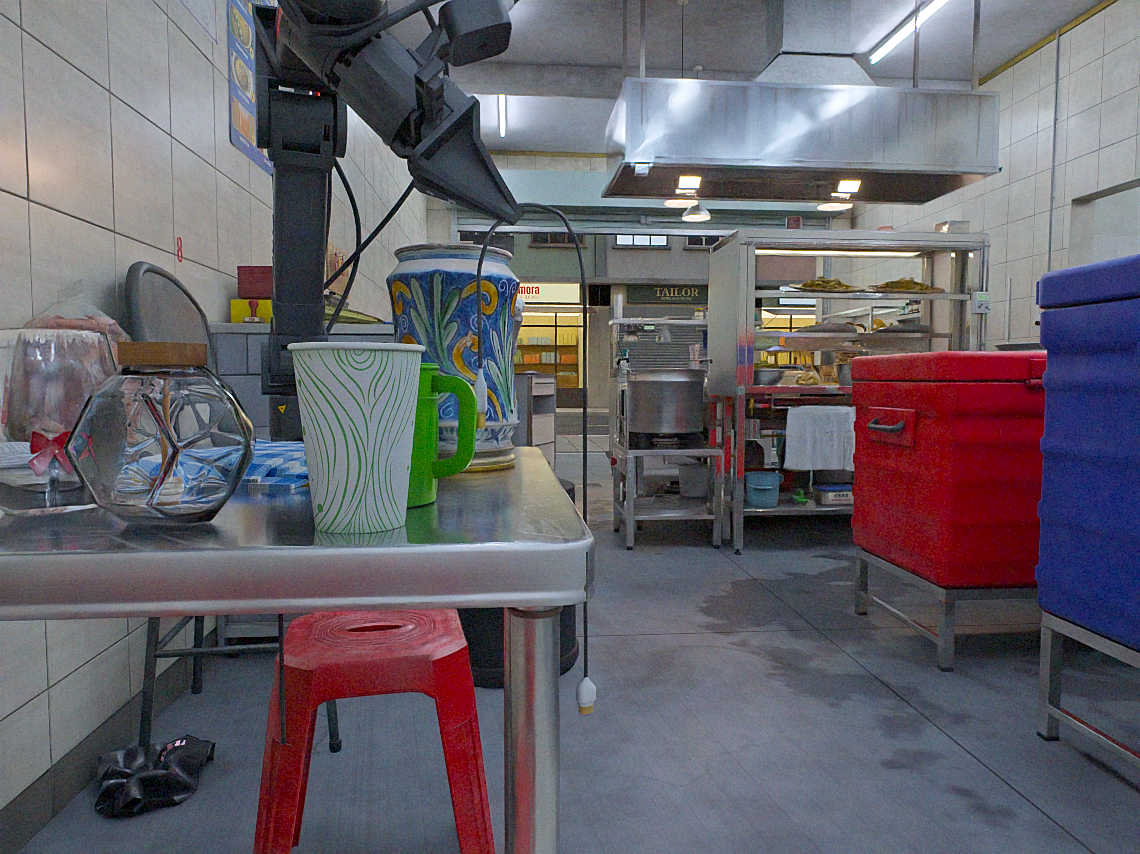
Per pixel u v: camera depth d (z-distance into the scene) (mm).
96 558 396
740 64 6032
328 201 860
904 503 2346
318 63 523
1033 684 2102
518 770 460
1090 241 5355
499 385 747
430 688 1084
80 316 1550
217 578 402
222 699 1993
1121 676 2160
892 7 5103
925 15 5050
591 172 8083
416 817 1459
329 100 772
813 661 2270
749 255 3559
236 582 403
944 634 2183
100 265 1627
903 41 5615
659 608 2792
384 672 1070
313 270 835
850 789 1562
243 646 1684
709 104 4090
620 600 2891
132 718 1758
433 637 1153
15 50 1347
